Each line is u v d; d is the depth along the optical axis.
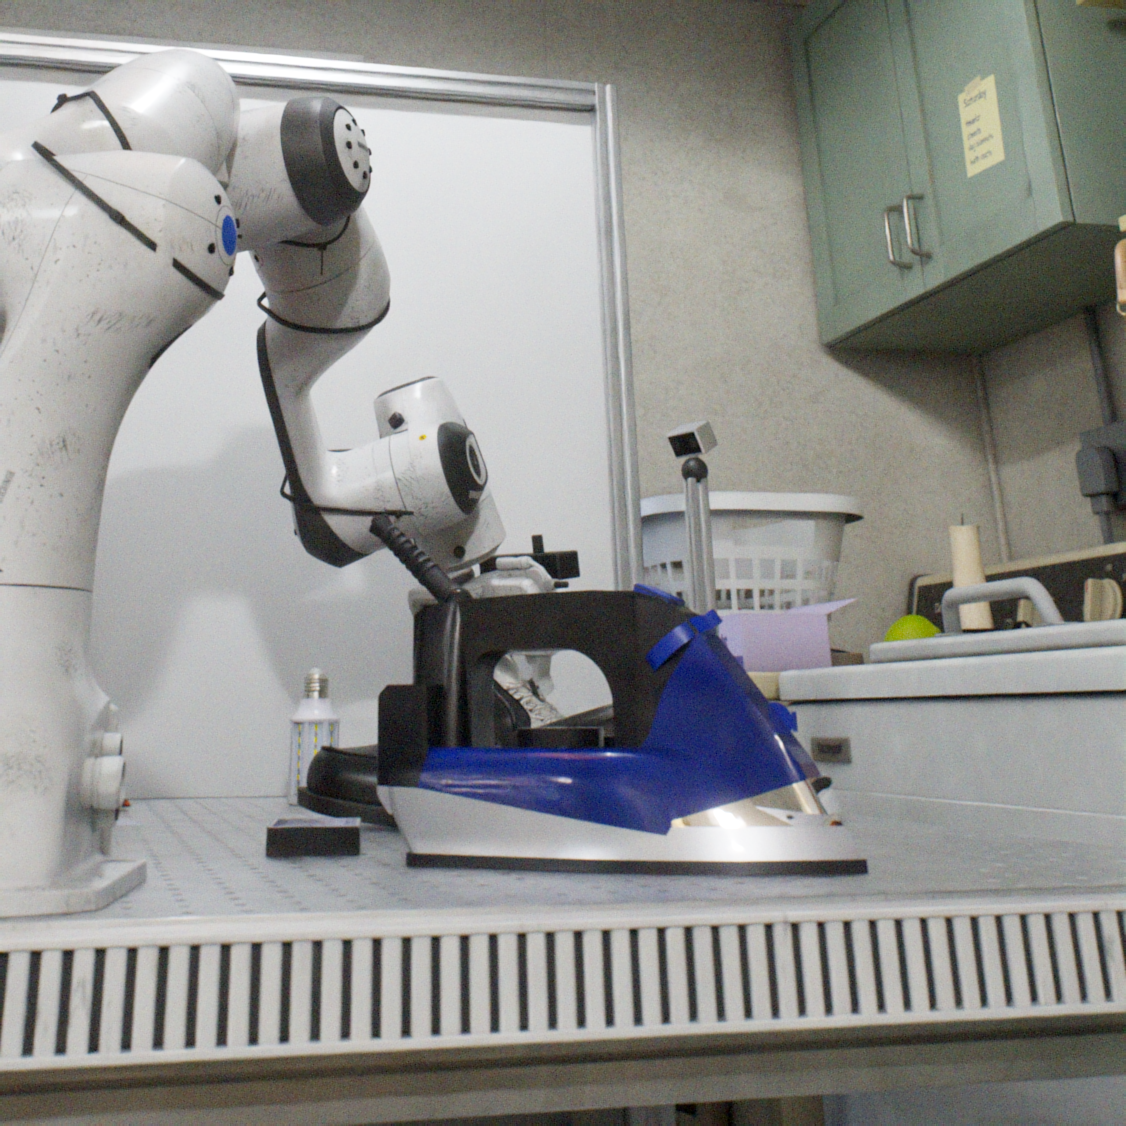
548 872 0.809
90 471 0.827
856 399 2.673
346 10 2.764
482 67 2.777
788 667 1.741
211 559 1.704
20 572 0.780
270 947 0.614
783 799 0.802
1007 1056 0.697
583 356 1.898
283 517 1.740
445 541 1.465
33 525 0.791
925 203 2.356
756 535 2.402
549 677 1.466
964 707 1.314
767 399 2.638
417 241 1.908
